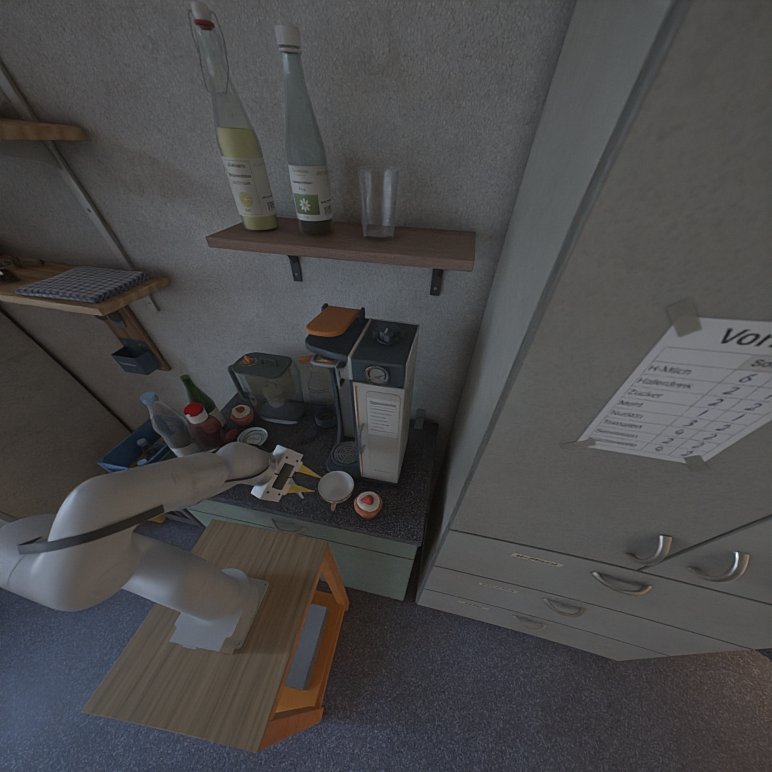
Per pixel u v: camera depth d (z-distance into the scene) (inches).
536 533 25.28
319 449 39.71
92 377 55.08
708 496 17.64
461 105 21.00
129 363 44.25
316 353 24.27
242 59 21.89
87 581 13.95
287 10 20.00
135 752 44.16
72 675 49.68
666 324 11.40
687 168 8.54
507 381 15.74
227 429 41.93
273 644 26.23
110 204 31.28
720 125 7.97
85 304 29.91
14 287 31.93
